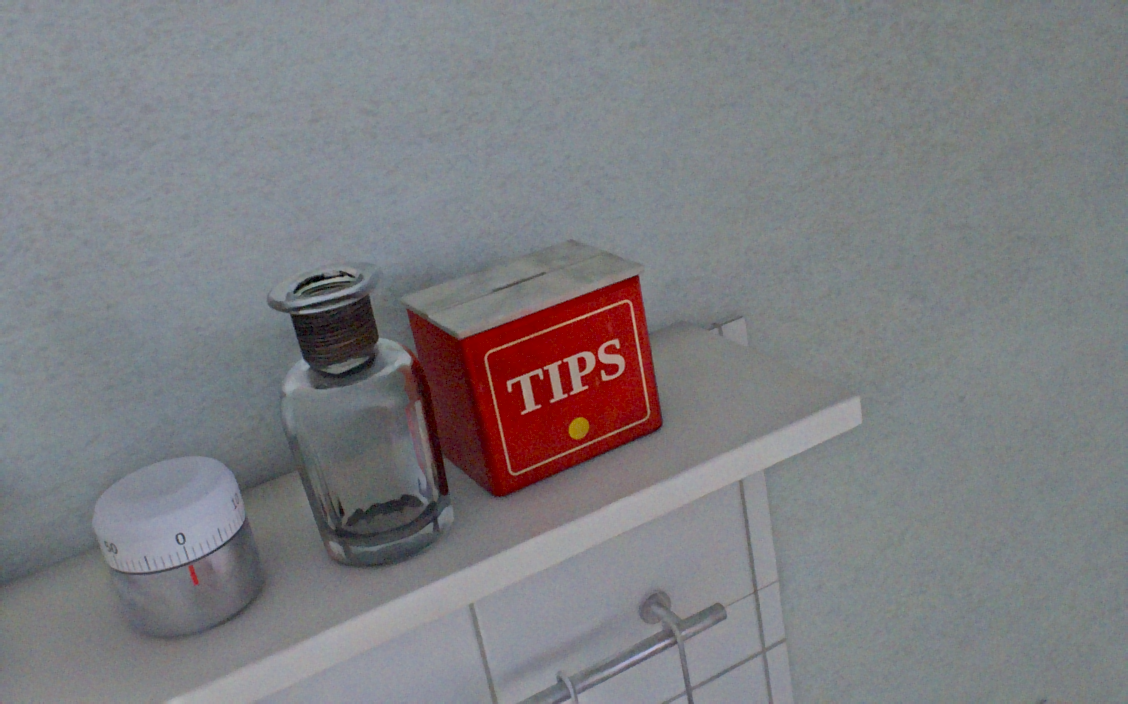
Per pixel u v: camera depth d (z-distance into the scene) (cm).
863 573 88.1
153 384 60.0
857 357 82.3
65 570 58.9
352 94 61.0
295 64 59.3
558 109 66.7
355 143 61.8
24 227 55.4
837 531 85.7
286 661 49.3
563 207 68.5
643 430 60.4
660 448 59.4
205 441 62.0
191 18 56.5
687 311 74.5
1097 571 101.8
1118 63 87.1
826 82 75.0
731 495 79.0
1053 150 86.2
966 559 93.3
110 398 59.2
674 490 56.8
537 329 55.9
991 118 82.5
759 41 71.9
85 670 50.4
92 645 52.1
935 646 94.2
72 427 58.7
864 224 79.5
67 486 59.3
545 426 57.5
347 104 61.0
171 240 58.6
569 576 74.4
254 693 49.0
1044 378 92.2
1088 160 88.2
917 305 83.7
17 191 54.8
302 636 49.9
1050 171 86.6
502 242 67.2
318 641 49.8
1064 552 99.0
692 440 59.6
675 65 69.6
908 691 94.0
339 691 68.7
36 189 55.2
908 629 92.1
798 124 74.9
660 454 58.8
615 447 60.0
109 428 59.6
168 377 60.3
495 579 53.2
